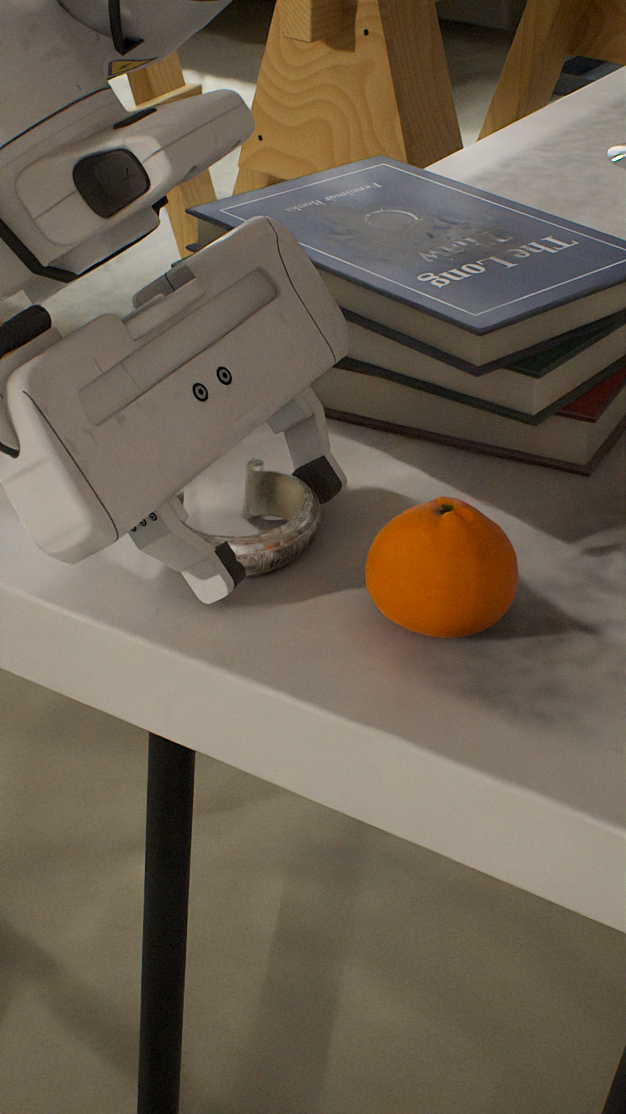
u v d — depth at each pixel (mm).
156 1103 1098
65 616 759
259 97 2055
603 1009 1610
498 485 857
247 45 4289
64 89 724
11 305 2936
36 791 1859
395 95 1943
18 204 720
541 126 1332
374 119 1970
